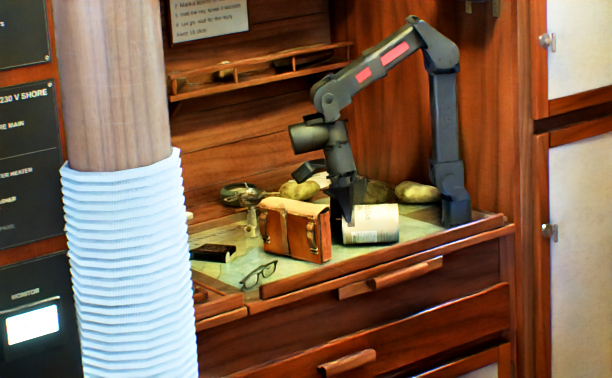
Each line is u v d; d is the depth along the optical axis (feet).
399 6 10.179
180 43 10.096
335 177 8.974
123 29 3.856
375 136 10.728
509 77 9.393
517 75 9.408
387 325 9.011
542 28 9.376
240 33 10.394
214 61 10.339
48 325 7.519
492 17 9.409
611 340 10.439
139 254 4.004
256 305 8.312
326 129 9.143
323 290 8.606
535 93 9.464
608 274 10.280
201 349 8.230
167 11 9.987
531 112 9.531
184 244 4.175
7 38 7.126
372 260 8.810
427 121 10.185
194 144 10.365
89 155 3.951
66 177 4.047
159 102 3.986
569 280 10.029
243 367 8.444
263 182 10.813
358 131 10.891
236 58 10.452
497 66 9.467
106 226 3.970
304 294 8.520
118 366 4.089
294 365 8.595
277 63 10.478
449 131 9.272
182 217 4.154
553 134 9.630
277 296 8.410
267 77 10.258
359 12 10.577
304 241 8.942
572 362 10.213
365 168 10.915
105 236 3.981
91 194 3.965
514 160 9.538
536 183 9.632
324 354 8.727
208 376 8.297
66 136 4.015
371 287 8.770
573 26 9.579
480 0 9.135
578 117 9.852
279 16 10.622
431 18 9.918
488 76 9.559
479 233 9.361
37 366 7.574
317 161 9.284
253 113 10.638
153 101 3.959
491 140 9.666
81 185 3.965
